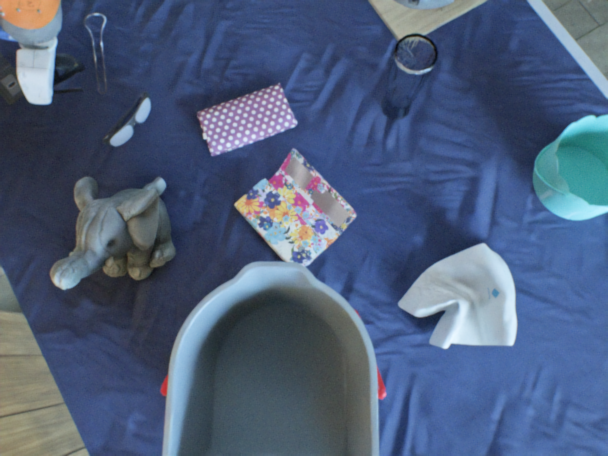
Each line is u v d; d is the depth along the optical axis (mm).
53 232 1032
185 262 1016
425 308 956
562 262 1013
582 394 953
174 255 995
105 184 1055
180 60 1123
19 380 1540
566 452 929
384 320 987
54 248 1024
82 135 1082
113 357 973
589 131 1008
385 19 1131
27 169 1064
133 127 1057
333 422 939
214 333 886
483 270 947
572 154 1064
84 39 1137
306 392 952
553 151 954
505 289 925
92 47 1132
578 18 2149
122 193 942
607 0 2170
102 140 1079
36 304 997
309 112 1092
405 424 942
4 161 1068
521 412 946
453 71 1114
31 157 1070
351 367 895
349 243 1024
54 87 1109
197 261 1016
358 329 727
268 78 1112
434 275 1003
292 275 770
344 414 942
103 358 972
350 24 1143
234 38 1136
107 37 1137
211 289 1003
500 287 927
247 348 972
